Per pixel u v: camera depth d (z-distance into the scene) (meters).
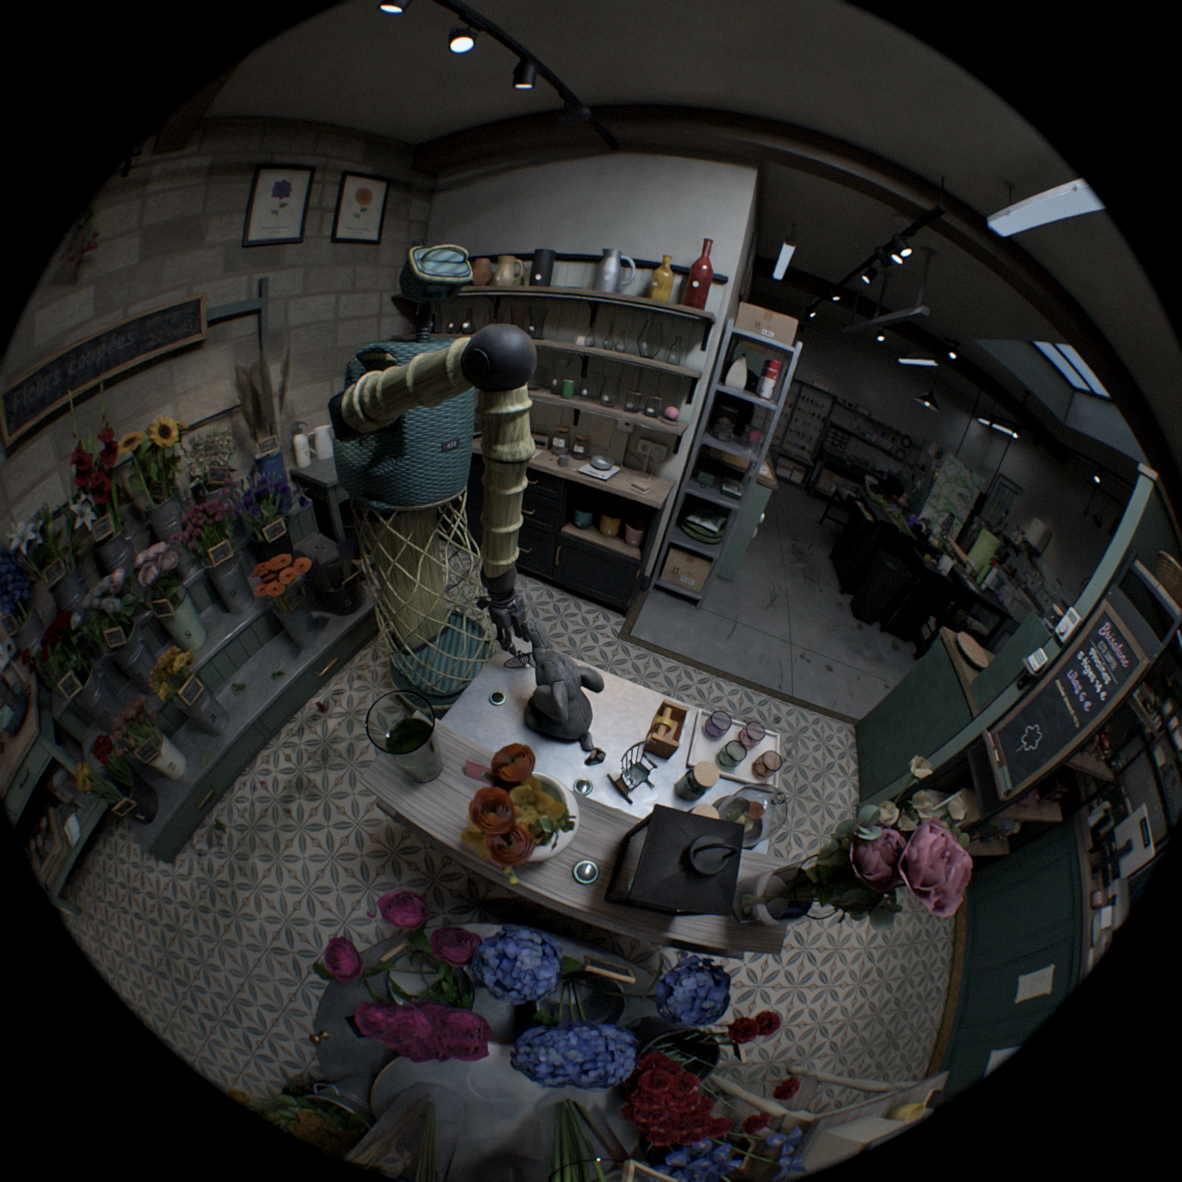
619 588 2.197
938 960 0.501
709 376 1.656
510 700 0.920
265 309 0.941
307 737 1.269
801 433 5.218
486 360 0.434
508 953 0.362
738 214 1.071
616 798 0.754
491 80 0.431
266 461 1.263
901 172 0.420
